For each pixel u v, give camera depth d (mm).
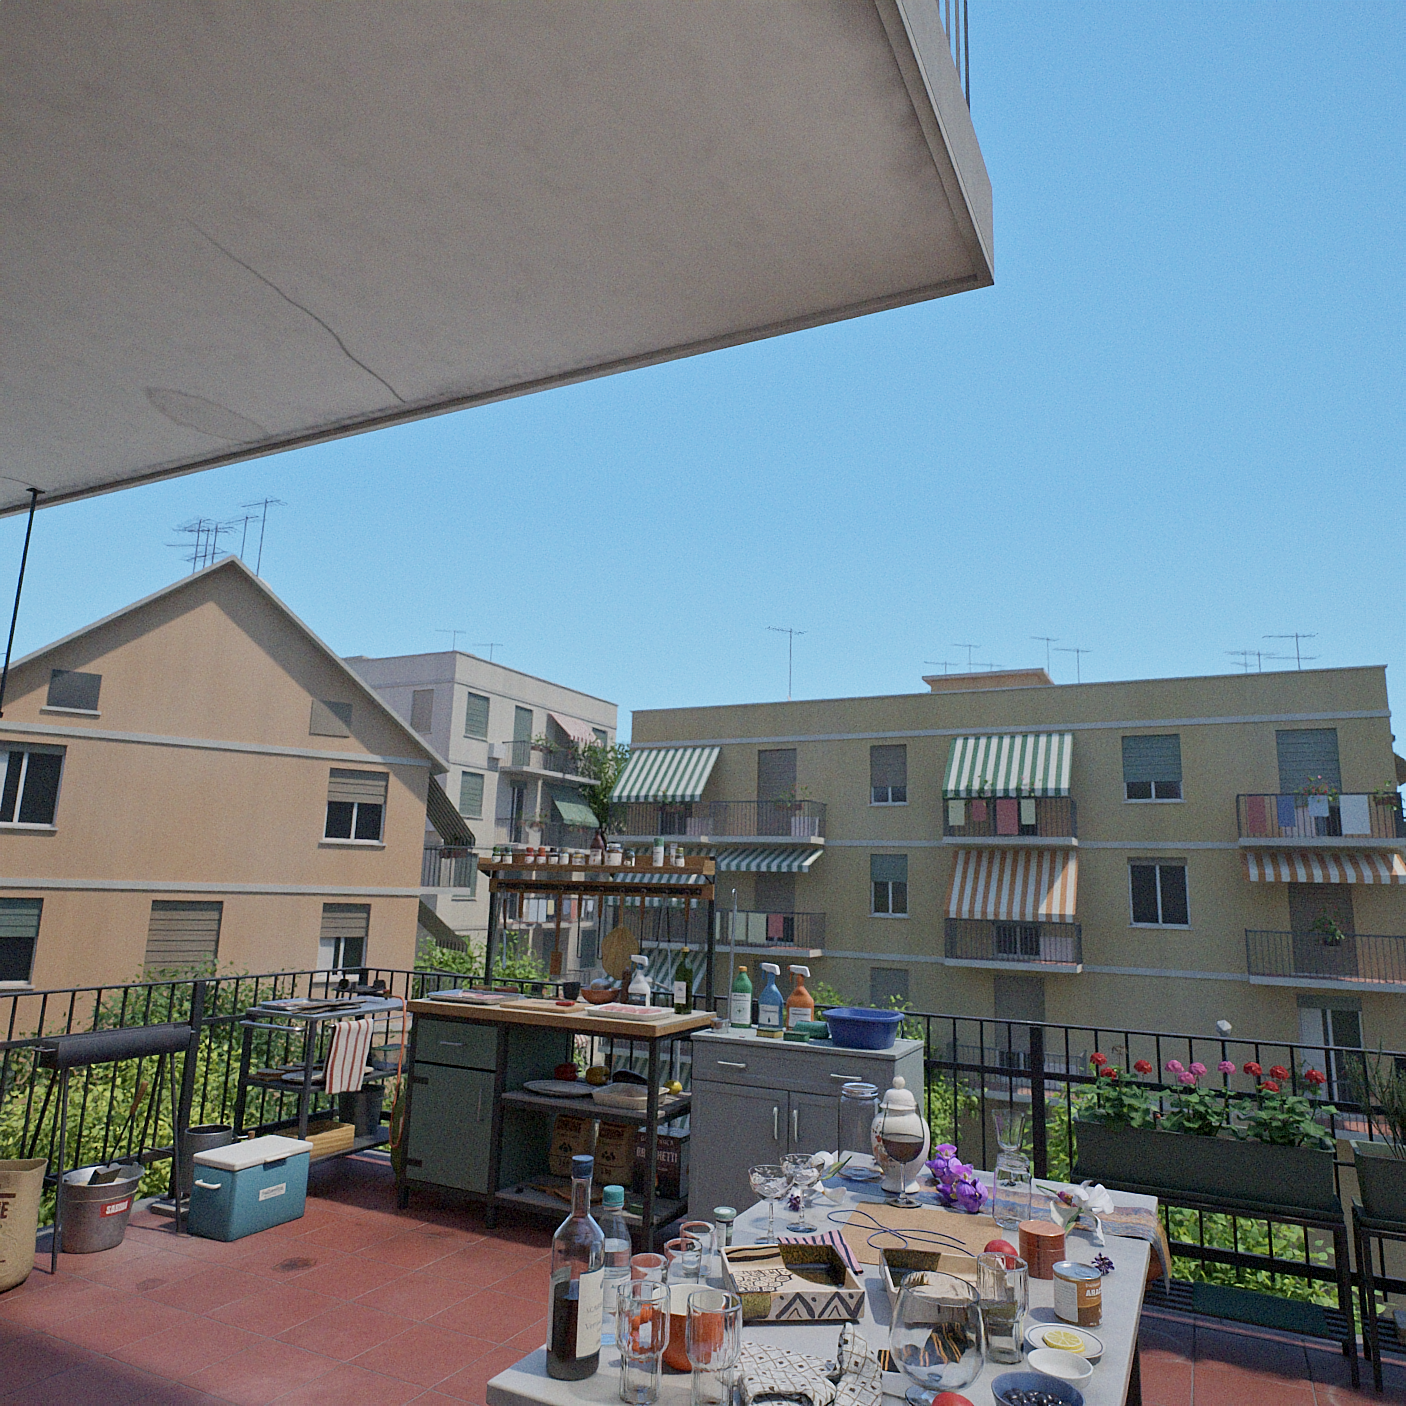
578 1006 4394
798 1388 1347
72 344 2981
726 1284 1700
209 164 2208
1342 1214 3157
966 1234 2047
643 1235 3907
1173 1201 3348
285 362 3049
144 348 2992
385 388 3192
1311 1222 3172
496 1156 4268
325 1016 4623
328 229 2418
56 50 1913
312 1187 4715
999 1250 1806
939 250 2429
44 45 1902
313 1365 2996
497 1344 3170
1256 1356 3240
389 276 2599
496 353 2961
